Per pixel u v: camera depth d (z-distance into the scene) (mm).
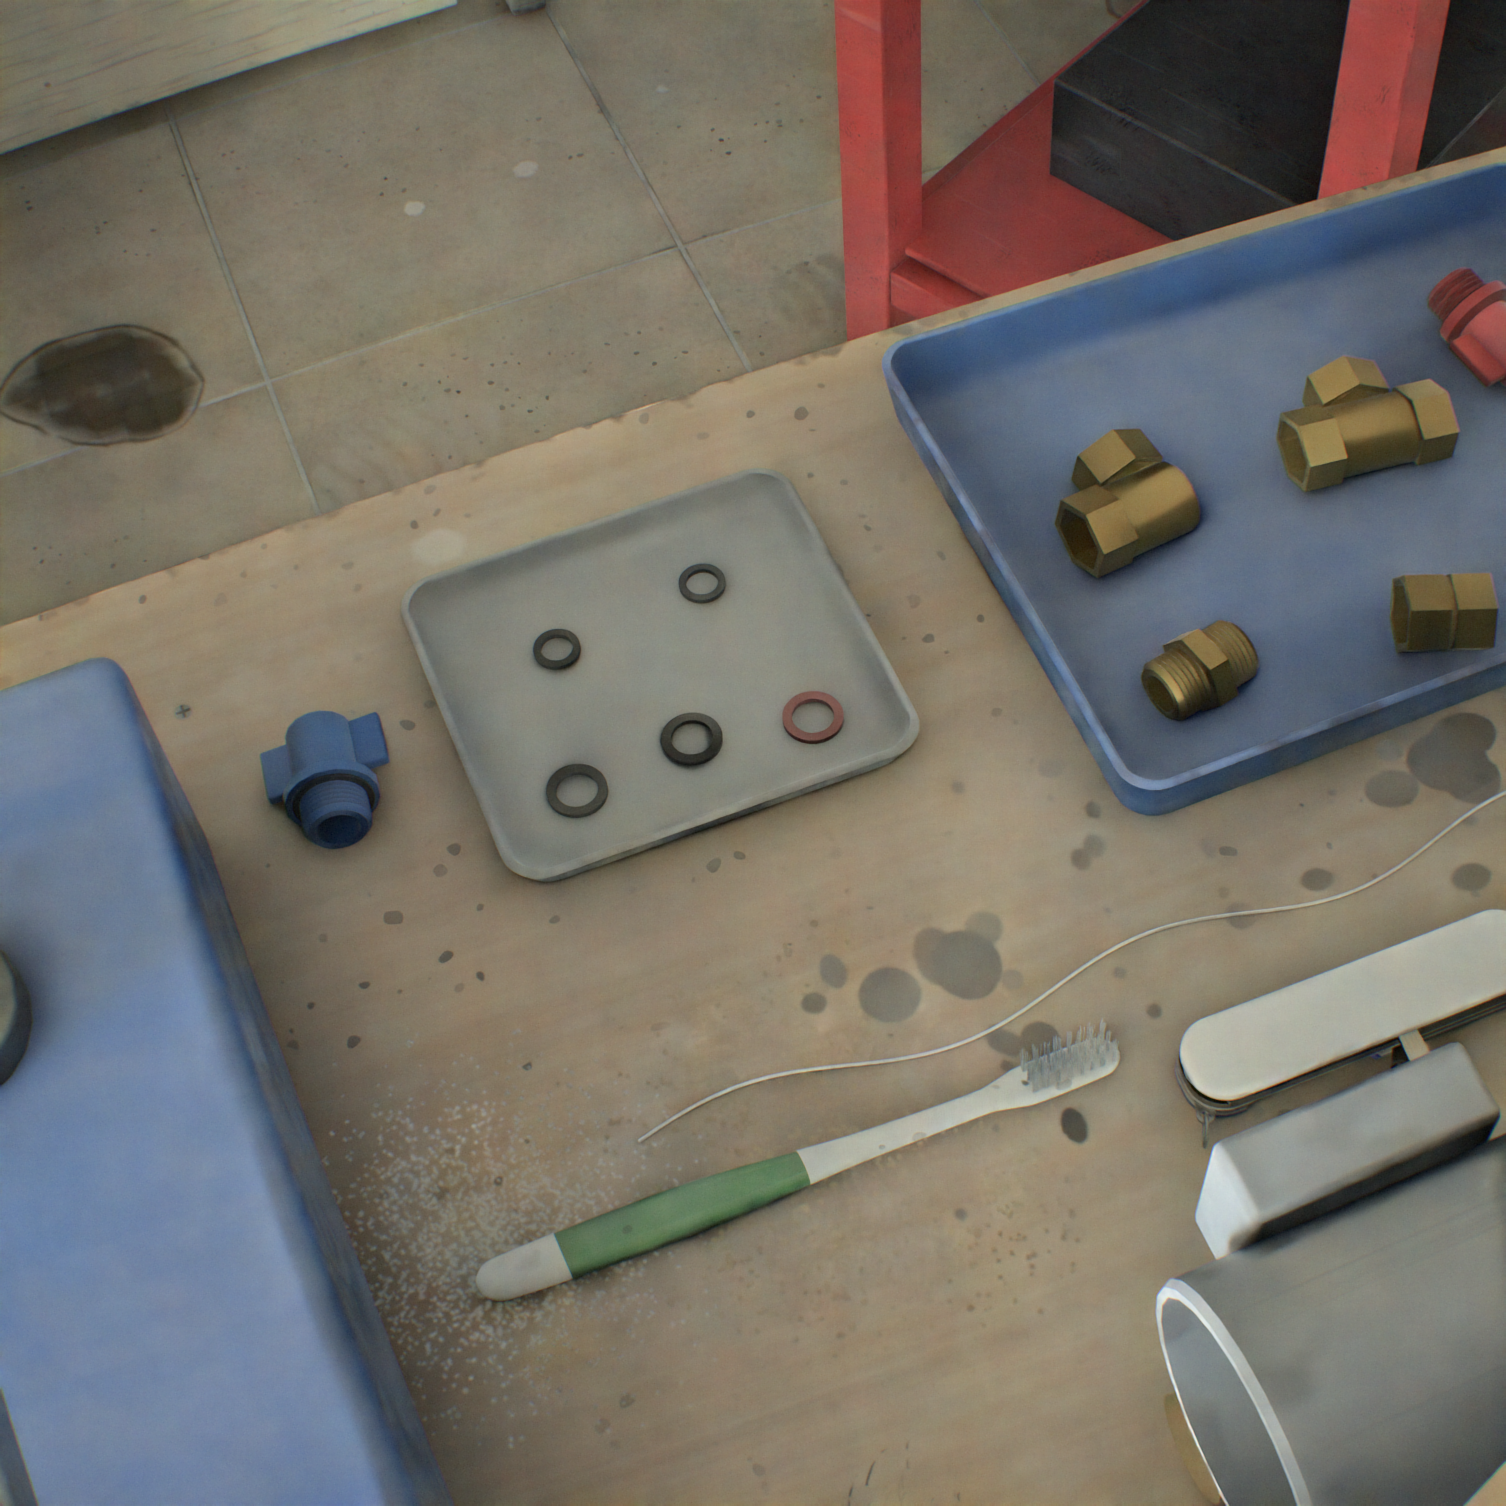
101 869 639
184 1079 607
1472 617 764
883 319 1797
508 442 1860
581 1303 687
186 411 1891
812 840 762
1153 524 789
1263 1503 268
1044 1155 705
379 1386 581
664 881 756
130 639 811
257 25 1971
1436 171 900
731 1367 675
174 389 1903
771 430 844
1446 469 823
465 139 2034
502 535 826
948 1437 662
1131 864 753
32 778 655
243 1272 580
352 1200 705
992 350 841
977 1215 696
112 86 1963
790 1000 734
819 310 1917
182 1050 611
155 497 1849
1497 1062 713
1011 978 734
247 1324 573
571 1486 658
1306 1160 259
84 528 1837
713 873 757
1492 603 764
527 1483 659
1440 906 741
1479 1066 713
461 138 2034
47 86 1934
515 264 1955
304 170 2024
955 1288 685
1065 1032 725
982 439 835
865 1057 723
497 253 1962
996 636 798
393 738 786
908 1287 686
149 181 2029
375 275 1956
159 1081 607
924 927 745
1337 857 751
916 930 744
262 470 1857
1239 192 1653
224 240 1986
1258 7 1731
